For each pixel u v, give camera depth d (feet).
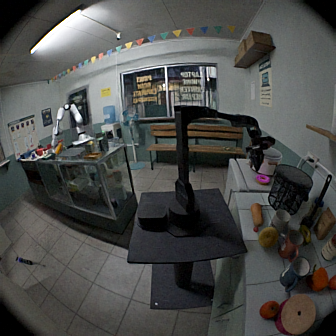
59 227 4.908
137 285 3.159
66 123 11.089
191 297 2.762
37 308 1.352
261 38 2.555
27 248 3.341
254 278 1.097
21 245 3.334
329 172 1.453
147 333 1.788
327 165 1.552
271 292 0.865
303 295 0.588
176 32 4.654
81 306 2.147
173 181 8.306
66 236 4.531
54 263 3.233
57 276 2.807
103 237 4.771
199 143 9.535
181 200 1.815
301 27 1.033
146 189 7.699
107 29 4.093
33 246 3.559
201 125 8.730
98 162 3.511
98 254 4.041
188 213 1.732
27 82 5.754
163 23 4.452
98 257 3.927
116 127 9.463
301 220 1.515
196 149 8.603
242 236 1.697
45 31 2.117
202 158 9.965
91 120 10.409
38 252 3.397
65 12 1.716
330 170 1.461
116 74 8.257
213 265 3.685
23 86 5.537
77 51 5.391
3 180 5.260
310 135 2.076
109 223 4.572
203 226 1.816
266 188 2.603
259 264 1.243
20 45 1.870
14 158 6.278
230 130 8.432
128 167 5.191
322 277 0.590
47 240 4.088
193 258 1.420
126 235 4.942
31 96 6.704
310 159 1.956
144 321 2.117
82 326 1.570
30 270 2.529
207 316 2.192
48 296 1.999
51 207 6.069
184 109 1.294
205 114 1.311
